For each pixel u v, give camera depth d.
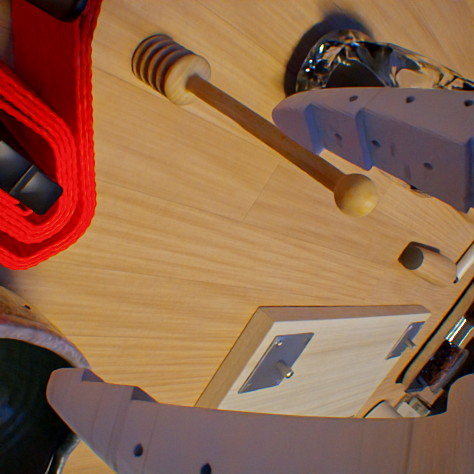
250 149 0.284
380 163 0.097
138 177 0.244
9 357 0.208
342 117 0.091
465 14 0.350
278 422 0.062
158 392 0.368
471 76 0.412
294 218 0.353
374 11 0.282
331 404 0.609
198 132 0.252
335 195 0.154
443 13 0.330
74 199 0.154
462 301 0.828
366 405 0.827
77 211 0.158
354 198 0.149
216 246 0.314
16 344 0.203
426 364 0.868
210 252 0.314
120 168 0.233
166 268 0.295
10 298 0.160
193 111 0.242
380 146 0.093
